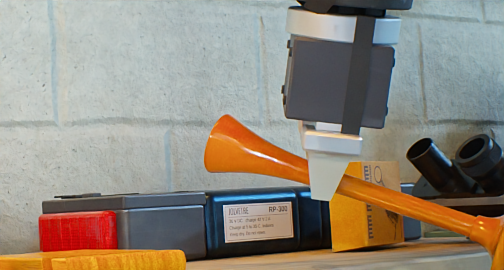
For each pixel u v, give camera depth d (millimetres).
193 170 1115
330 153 708
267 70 1183
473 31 1390
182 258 691
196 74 1126
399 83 1303
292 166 749
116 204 877
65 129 1031
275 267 764
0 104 993
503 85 1417
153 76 1095
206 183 1123
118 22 1075
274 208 963
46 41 1026
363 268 743
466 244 948
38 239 1005
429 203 713
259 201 954
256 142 760
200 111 1126
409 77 1314
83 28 1051
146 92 1088
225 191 939
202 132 1125
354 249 956
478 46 1393
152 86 1093
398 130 1295
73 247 901
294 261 827
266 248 957
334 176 720
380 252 891
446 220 705
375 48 695
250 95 1166
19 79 1007
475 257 811
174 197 900
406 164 1299
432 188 993
